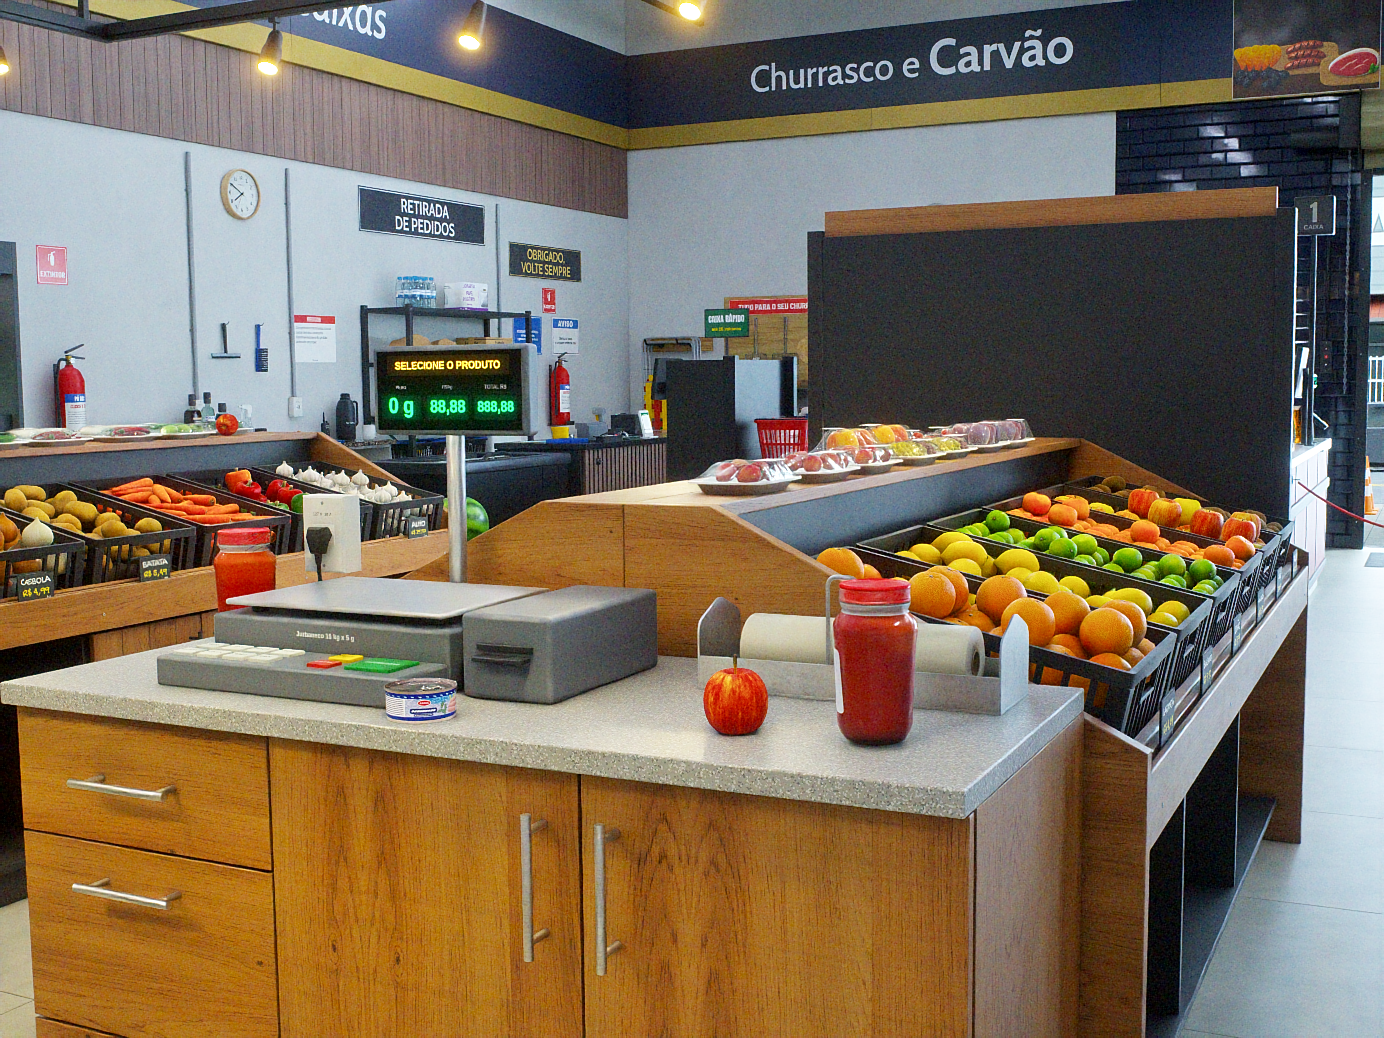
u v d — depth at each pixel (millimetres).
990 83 12063
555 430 9725
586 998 1764
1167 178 11587
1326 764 5075
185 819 2015
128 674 2162
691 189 13322
